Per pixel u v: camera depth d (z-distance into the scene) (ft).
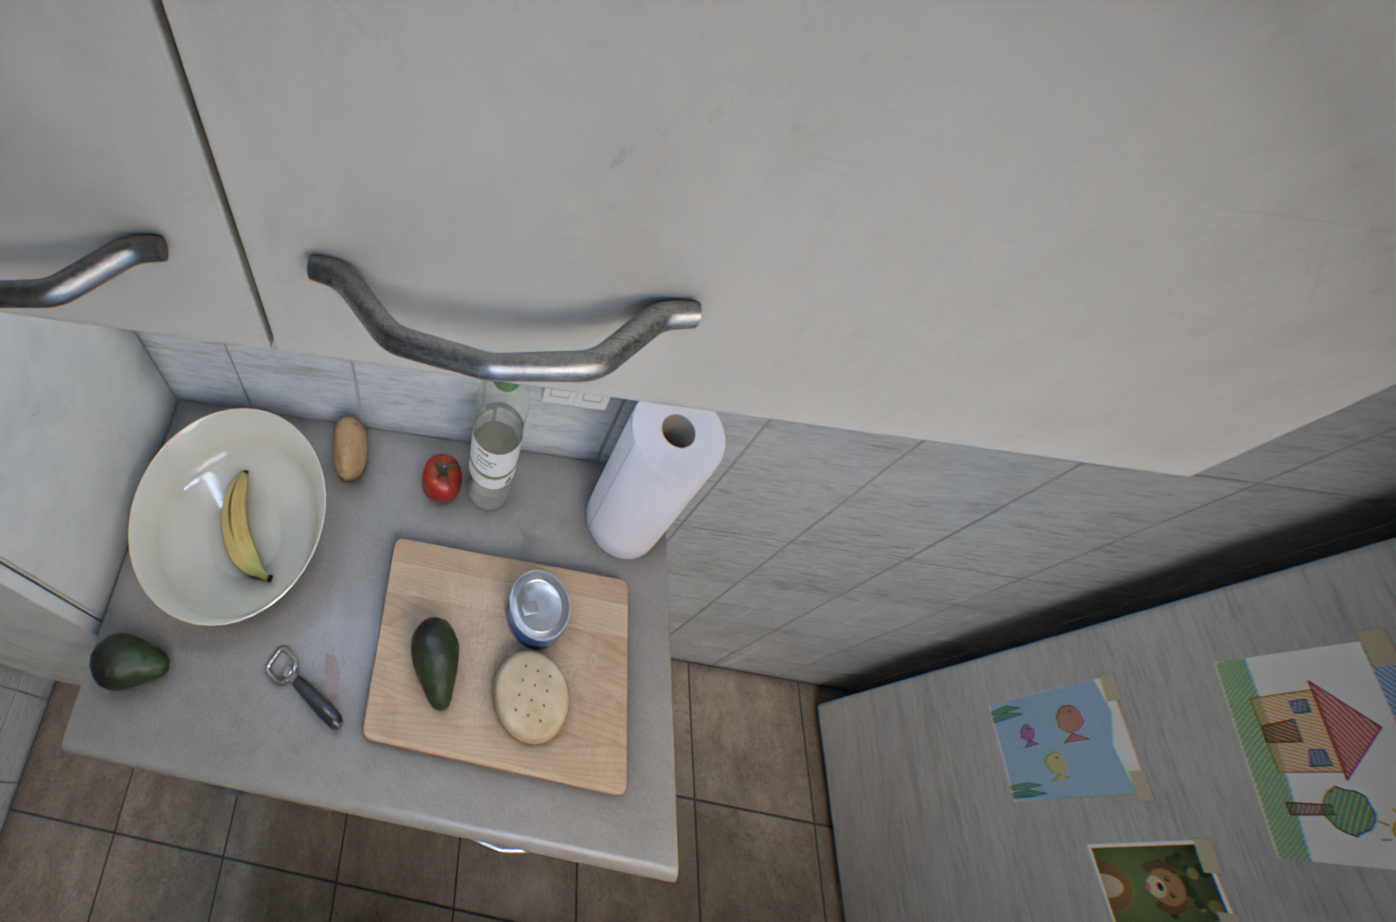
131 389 2.698
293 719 2.462
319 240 0.694
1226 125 0.447
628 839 2.260
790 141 0.511
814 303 0.646
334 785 2.359
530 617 2.412
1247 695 2.377
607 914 4.683
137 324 0.892
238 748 2.423
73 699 5.437
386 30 0.494
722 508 3.076
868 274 0.605
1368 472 2.097
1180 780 2.563
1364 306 0.543
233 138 0.603
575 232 0.624
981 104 0.463
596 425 2.666
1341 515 2.305
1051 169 0.493
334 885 4.806
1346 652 2.127
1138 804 2.706
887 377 0.717
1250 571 2.720
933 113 0.474
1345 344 0.577
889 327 0.655
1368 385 0.610
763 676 5.372
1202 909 2.443
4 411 1.986
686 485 2.094
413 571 2.628
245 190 0.653
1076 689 3.024
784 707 5.262
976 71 0.446
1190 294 0.562
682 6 0.444
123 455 2.692
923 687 3.998
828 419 0.798
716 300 0.666
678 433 2.239
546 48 0.484
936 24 0.427
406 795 2.339
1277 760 2.272
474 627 2.523
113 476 2.634
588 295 0.692
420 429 2.953
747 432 2.520
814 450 2.543
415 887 4.786
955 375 0.696
